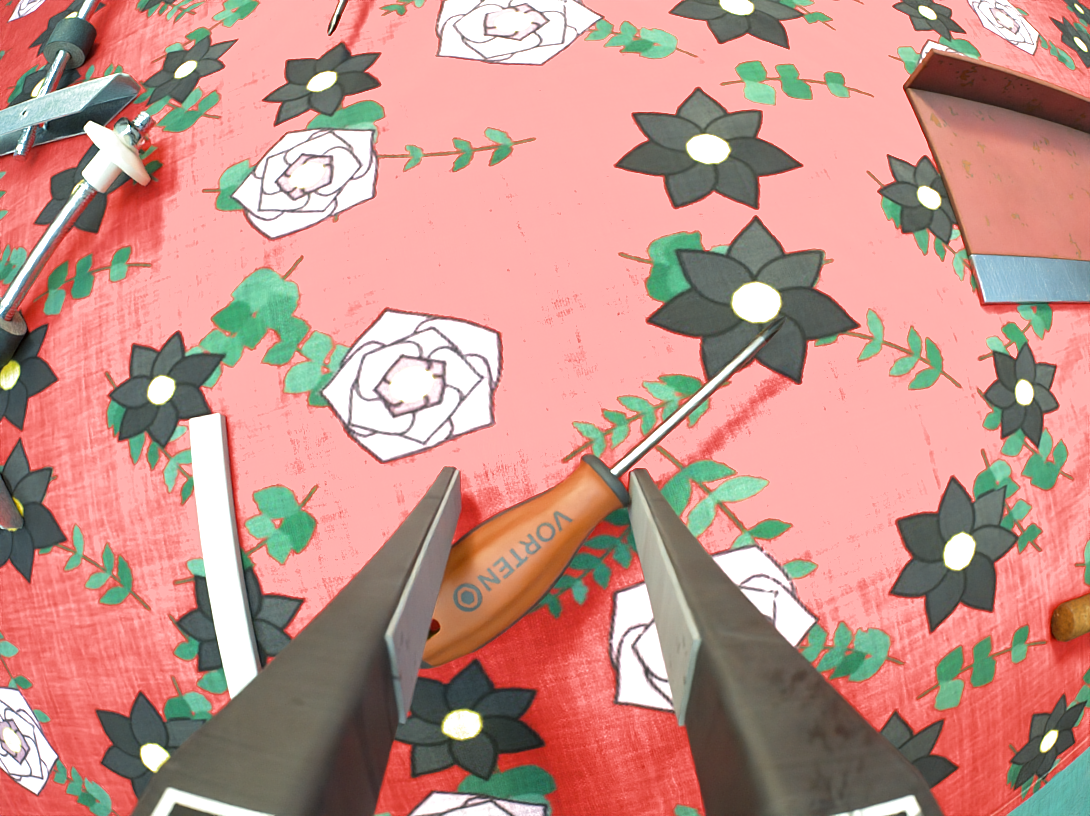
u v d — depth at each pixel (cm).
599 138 20.0
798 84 20.5
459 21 21.0
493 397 18.5
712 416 18.3
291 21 21.3
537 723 16.9
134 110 20.8
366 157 19.9
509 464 18.2
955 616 17.1
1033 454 18.0
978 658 16.8
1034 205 19.4
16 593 17.4
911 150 20.0
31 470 18.2
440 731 16.8
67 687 16.8
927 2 21.8
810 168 19.8
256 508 18.0
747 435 18.2
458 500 16.8
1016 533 17.5
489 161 19.8
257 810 5.2
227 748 6.0
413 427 18.4
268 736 6.4
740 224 19.4
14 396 18.7
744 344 18.7
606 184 19.6
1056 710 16.2
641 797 16.4
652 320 18.8
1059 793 15.4
